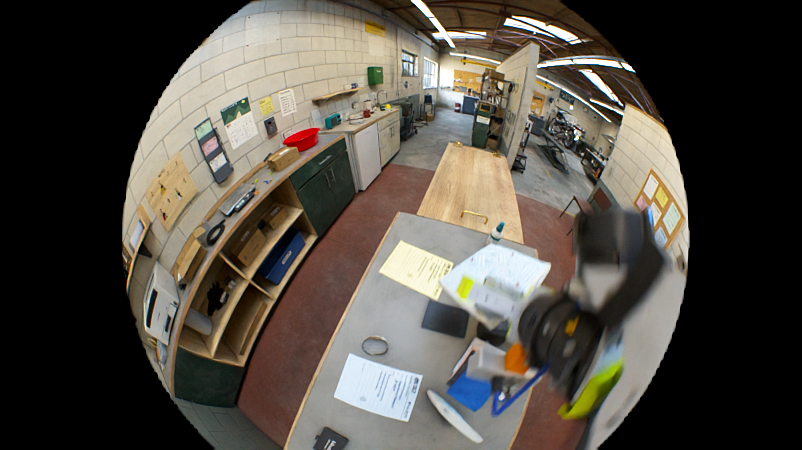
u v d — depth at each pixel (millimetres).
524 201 2311
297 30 583
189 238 536
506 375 118
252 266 1041
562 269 1551
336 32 999
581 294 59
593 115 3360
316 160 1356
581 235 67
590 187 3089
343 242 1811
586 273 56
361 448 217
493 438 216
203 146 541
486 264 296
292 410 730
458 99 6412
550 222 2043
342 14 782
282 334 1162
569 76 2705
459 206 785
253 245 1066
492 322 199
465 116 5908
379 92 2610
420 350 422
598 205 1548
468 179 937
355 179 2174
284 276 1414
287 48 695
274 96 980
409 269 584
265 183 1030
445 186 883
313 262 1648
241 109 732
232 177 960
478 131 1183
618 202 1073
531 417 643
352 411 299
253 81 663
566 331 69
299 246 1560
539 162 3449
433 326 463
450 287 298
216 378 442
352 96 2045
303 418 254
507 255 292
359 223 1982
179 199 458
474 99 5584
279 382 874
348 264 1645
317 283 1506
